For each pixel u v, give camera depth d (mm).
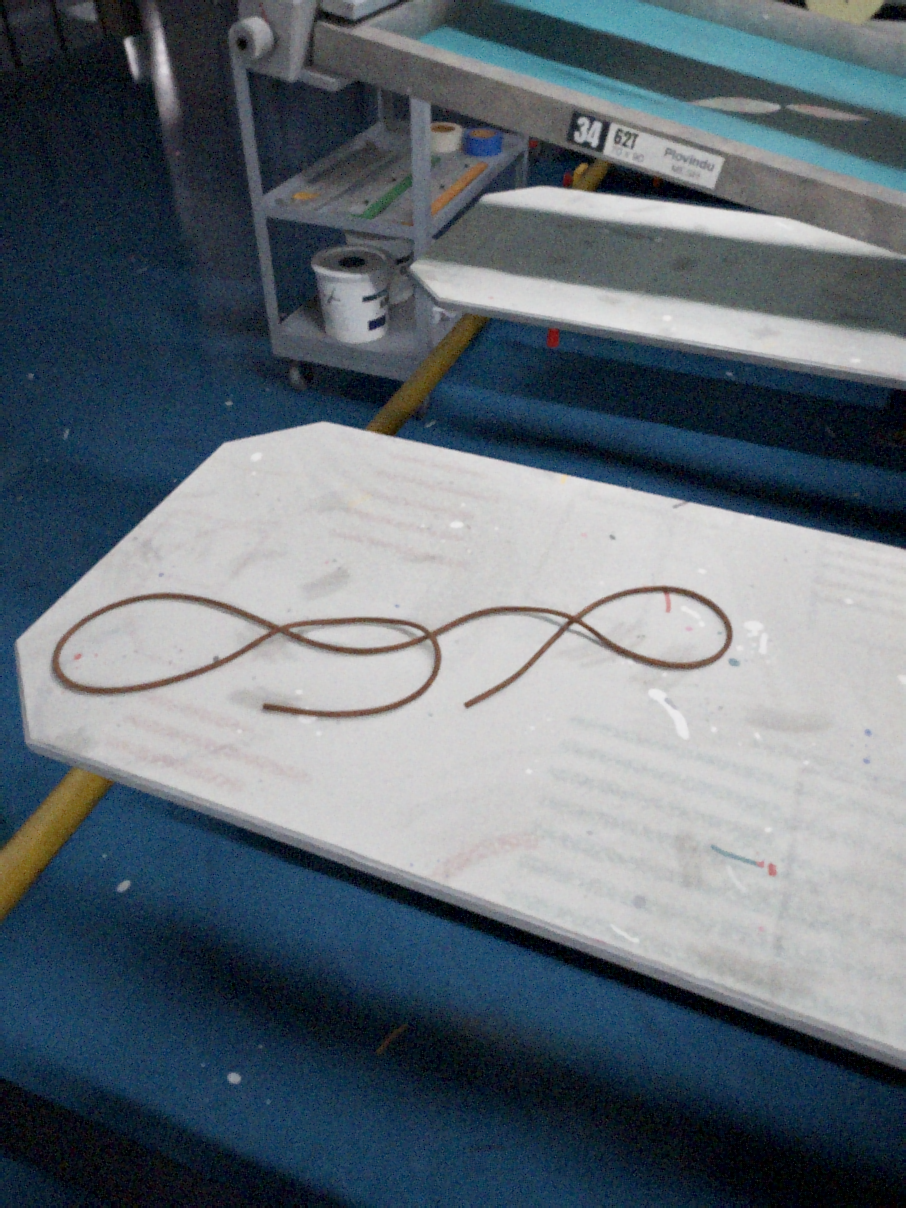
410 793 613
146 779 624
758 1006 512
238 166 4193
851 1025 502
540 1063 1305
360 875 1524
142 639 720
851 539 816
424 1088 1280
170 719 660
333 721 659
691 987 526
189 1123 1247
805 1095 1276
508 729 654
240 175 4103
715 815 601
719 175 858
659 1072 1297
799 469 2407
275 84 5253
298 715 663
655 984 1390
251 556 796
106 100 4988
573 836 589
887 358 1065
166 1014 1355
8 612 1993
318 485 875
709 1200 1183
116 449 2467
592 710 668
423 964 1412
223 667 698
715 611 746
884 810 605
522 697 677
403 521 834
